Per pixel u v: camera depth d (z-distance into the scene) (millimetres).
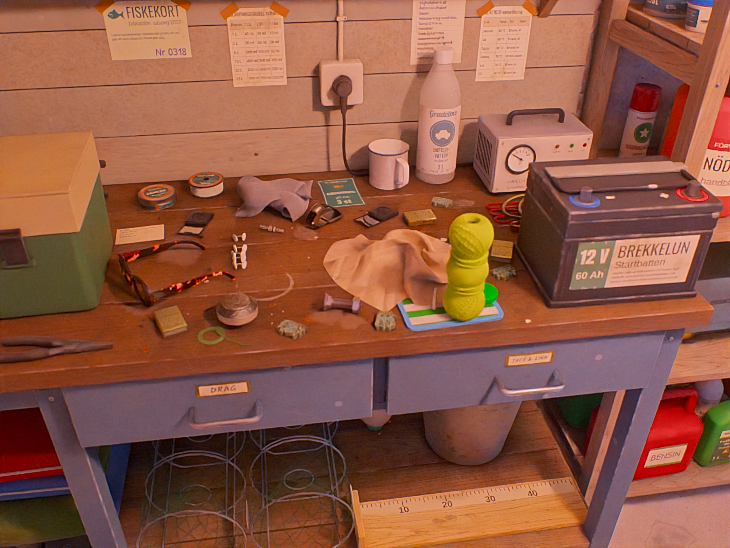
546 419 1863
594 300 1043
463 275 950
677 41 1170
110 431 1014
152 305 1022
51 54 1234
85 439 1016
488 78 1386
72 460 1061
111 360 937
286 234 1228
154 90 1299
